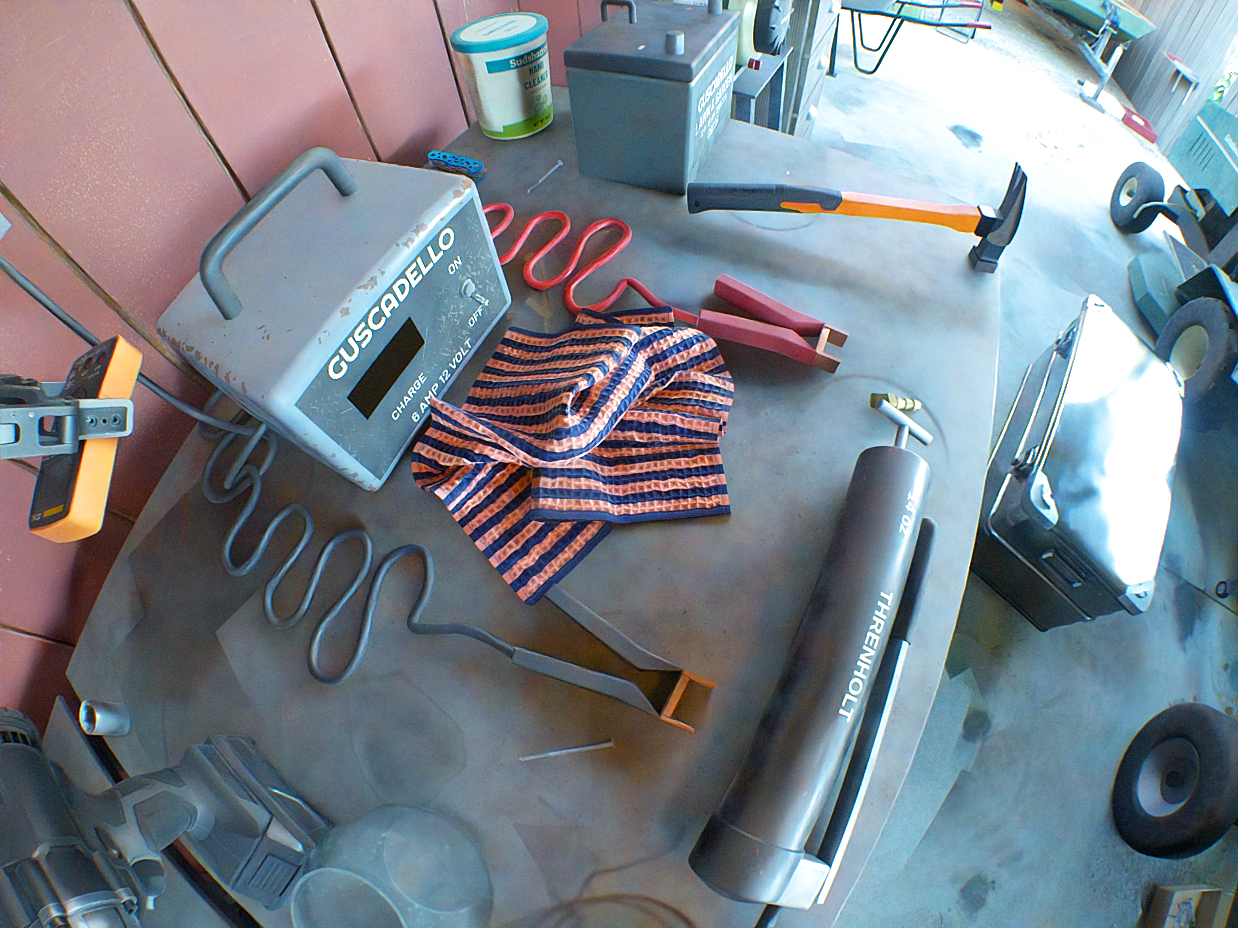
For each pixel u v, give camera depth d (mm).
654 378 406
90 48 215
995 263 434
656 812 278
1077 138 2003
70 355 344
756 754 256
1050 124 2044
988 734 903
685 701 308
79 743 285
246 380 254
